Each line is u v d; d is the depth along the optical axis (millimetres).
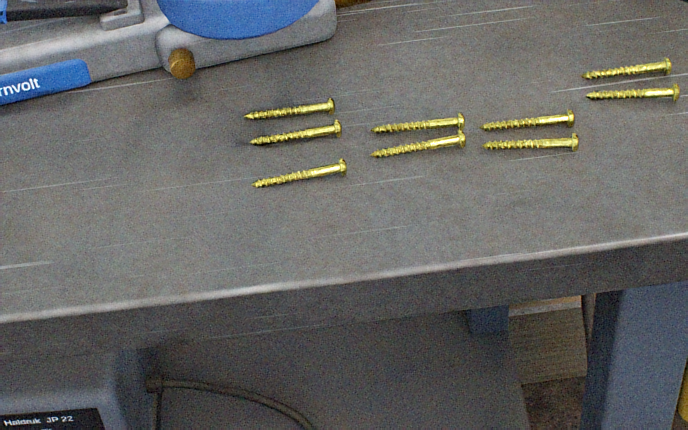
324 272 483
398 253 485
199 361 1287
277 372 1265
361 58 570
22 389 1050
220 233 504
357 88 556
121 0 559
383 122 538
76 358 1066
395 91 551
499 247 481
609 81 539
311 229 499
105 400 1043
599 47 556
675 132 512
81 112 567
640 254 479
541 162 510
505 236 484
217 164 532
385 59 567
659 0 574
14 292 495
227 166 531
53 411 1047
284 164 527
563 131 521
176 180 529
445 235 488
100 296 488
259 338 1298
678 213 481
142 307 485
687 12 566
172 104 563
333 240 494
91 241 510
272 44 571
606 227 481
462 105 540
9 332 492
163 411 1248
